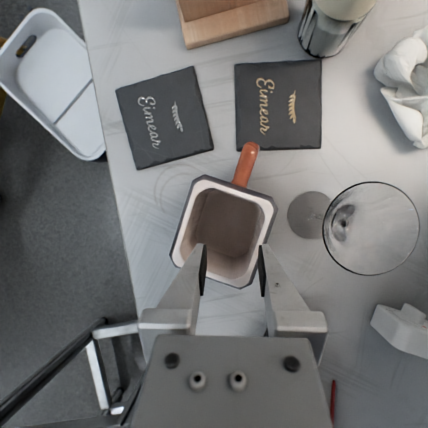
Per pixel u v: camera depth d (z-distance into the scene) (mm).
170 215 331
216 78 315
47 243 1254
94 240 1238
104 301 1258
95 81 324
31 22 668
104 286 1252
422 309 320
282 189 320
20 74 723
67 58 710
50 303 1277
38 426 617
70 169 1219
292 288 150
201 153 323
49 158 1221
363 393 333
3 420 705
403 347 265
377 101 305
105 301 1258
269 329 147
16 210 1251
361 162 311
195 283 155
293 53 307
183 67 316
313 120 307
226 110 317
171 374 102
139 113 319
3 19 1185
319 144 310
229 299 334
